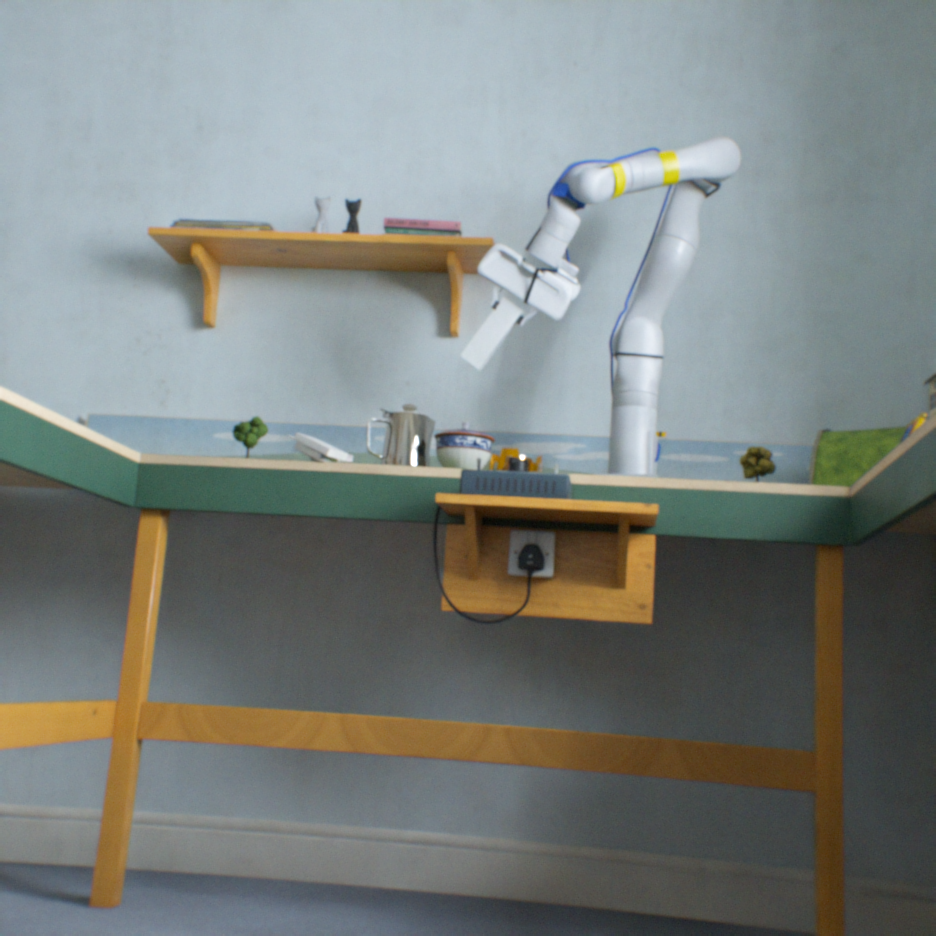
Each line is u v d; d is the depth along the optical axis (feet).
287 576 9.627
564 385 9.632
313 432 9.705
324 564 9.609
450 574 7.921
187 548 9.761
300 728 7.975
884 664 9.002
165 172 10.339
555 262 8.354
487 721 9.256
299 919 7.828
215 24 10.513
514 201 9.942
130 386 10.051
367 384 9.823
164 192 10.309
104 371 10.099
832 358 9.425
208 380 9.984
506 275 8.413
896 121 9.685
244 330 10.022
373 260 9.730
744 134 9.811
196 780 9.437
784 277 9.576
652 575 7.770
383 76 10.260
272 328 9.997
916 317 9.406
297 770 9.360
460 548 7.942
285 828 9.250
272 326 10.000
